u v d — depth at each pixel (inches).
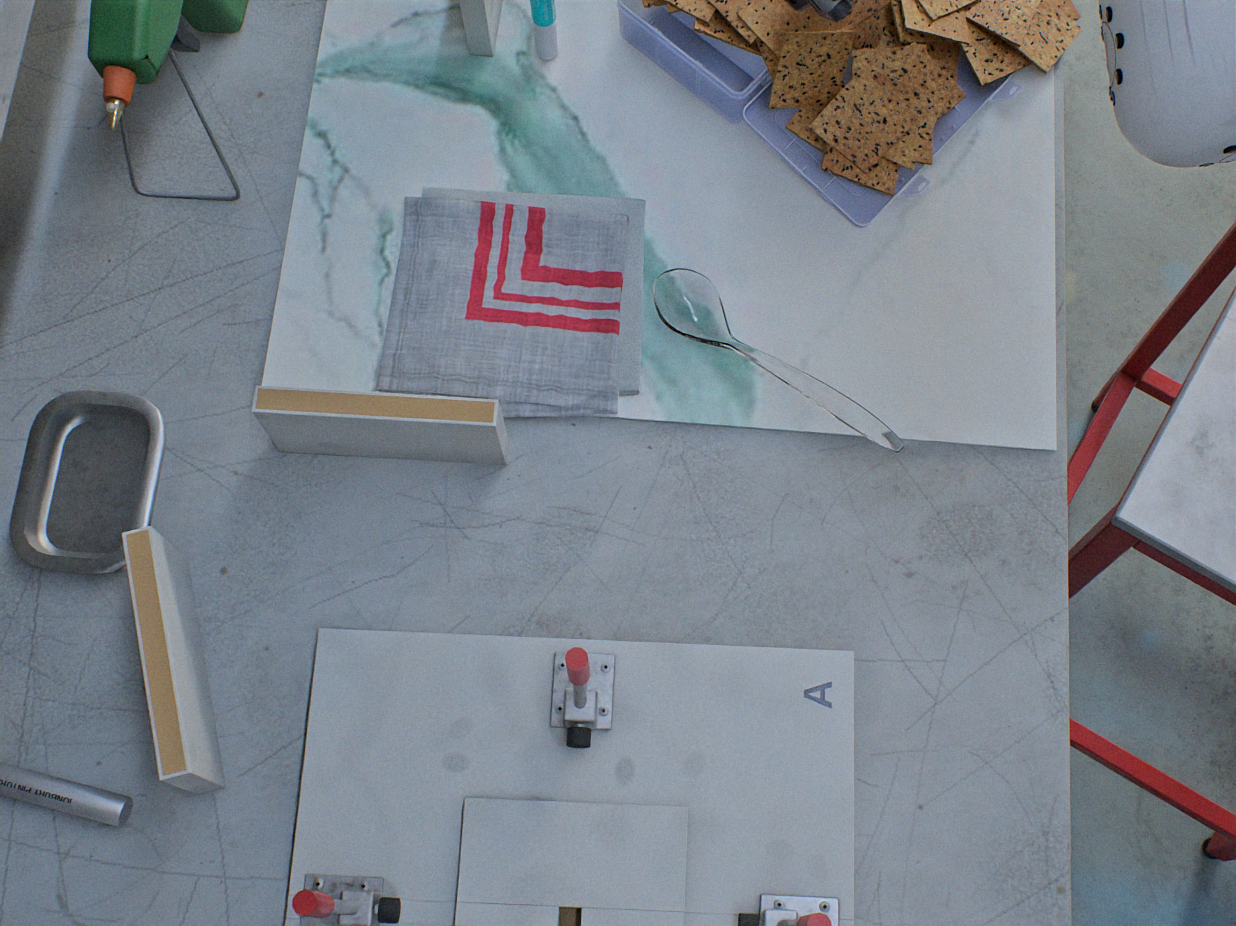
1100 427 67.27
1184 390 42.96
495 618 33.51
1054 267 36.17
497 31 38.06
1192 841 66.70
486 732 32.09
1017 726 32.83
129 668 33.10
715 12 36.69
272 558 33.90
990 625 33.53
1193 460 42.25
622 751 31.98
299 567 33.84
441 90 37.59
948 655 33.31
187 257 36.23
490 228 35.95
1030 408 35.03
